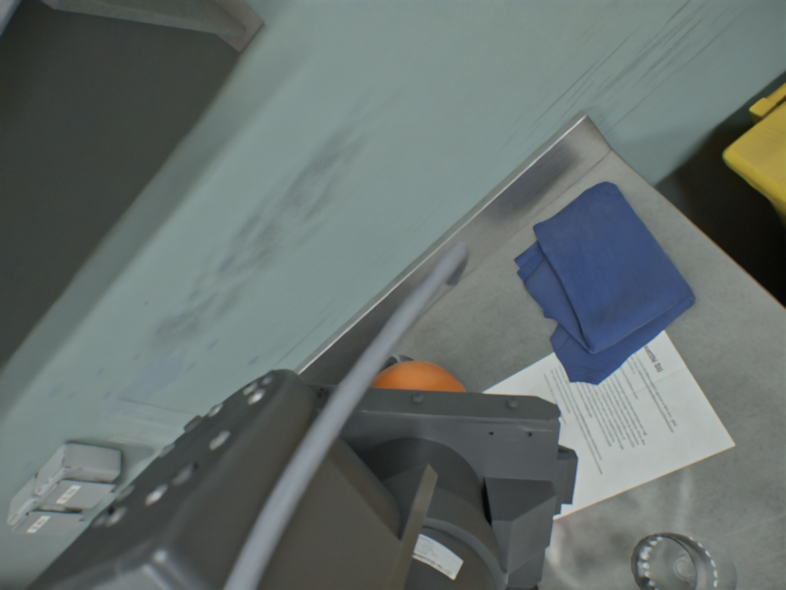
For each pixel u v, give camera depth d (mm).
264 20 475
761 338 502
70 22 433
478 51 557
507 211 709
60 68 453
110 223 566
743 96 718
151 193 556
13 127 474
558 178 695
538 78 602
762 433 474
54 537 957
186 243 612
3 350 638
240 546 98
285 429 119
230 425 125
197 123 521
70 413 748
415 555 153
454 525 166
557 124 655
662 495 507
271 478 110
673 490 503
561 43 580
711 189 836
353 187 628
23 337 634
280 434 117
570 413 595
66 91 467
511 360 672
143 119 503
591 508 544
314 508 114
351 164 605
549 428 212
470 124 617
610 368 578
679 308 551
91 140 502
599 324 584
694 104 701
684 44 630
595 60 608
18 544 938
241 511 101
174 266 629
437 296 787
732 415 494
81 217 551
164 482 119
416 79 558
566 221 680
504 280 726
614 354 579
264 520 78
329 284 726
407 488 149
